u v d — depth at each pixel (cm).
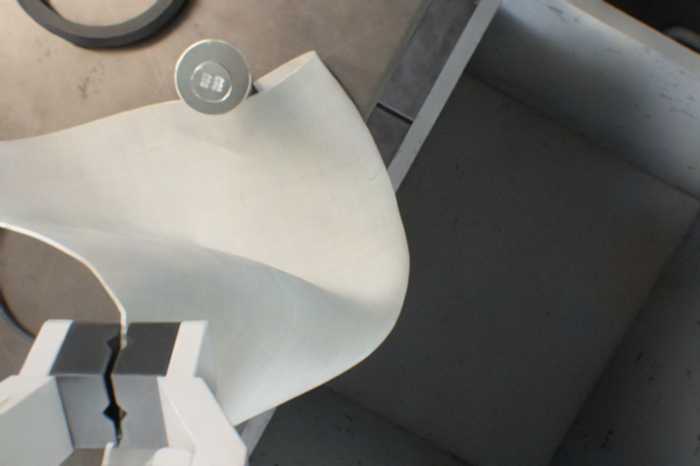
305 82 27.9
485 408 123.0
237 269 22.4
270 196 30.3
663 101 81.4
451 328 121.9
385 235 31.1
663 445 98.6
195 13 30.0
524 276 121.0
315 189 30.0
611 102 92.2
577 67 85.8
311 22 29.9
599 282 121.0
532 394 122.7
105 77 30.2
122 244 20.6
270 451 93.3
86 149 30.1
